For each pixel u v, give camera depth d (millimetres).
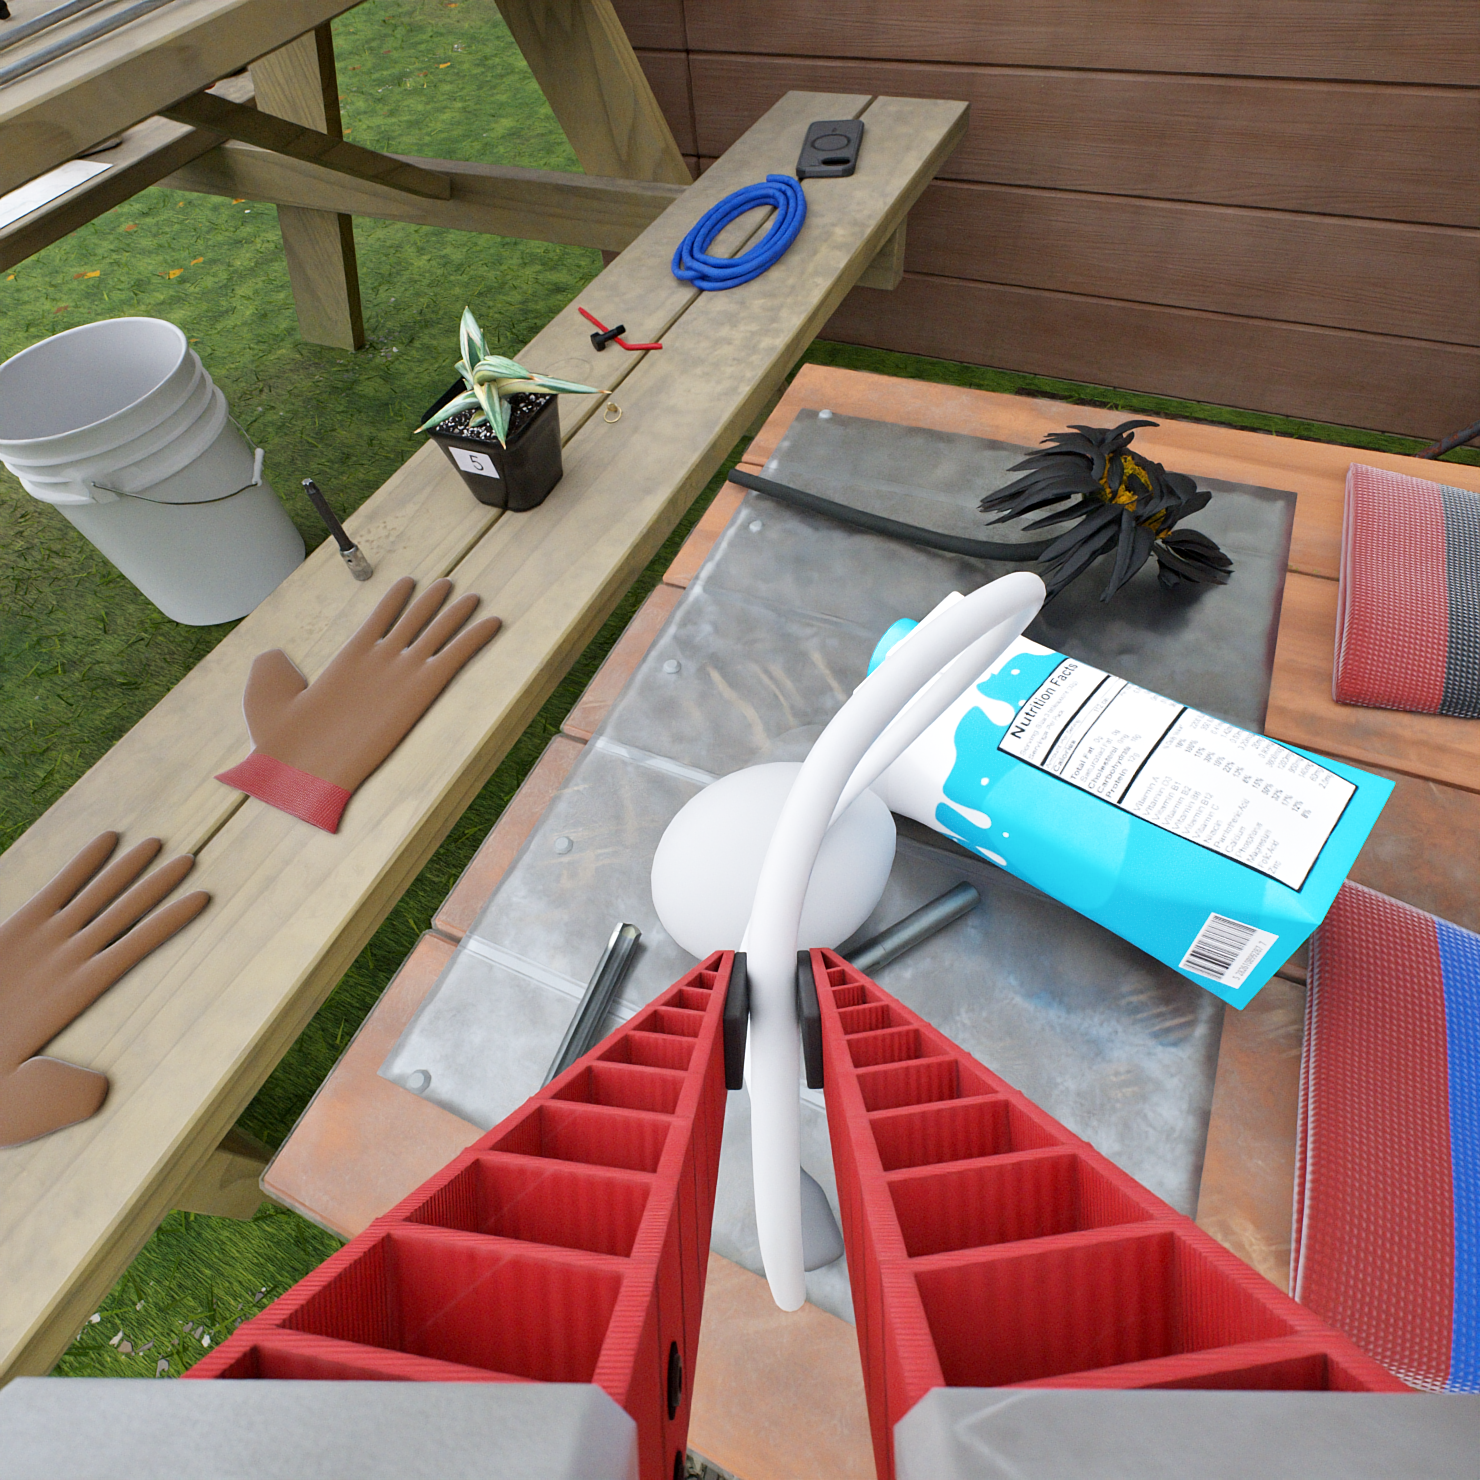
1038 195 1303
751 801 238
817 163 1083
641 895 296
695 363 876
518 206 1316
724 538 395
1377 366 1277
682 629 365
